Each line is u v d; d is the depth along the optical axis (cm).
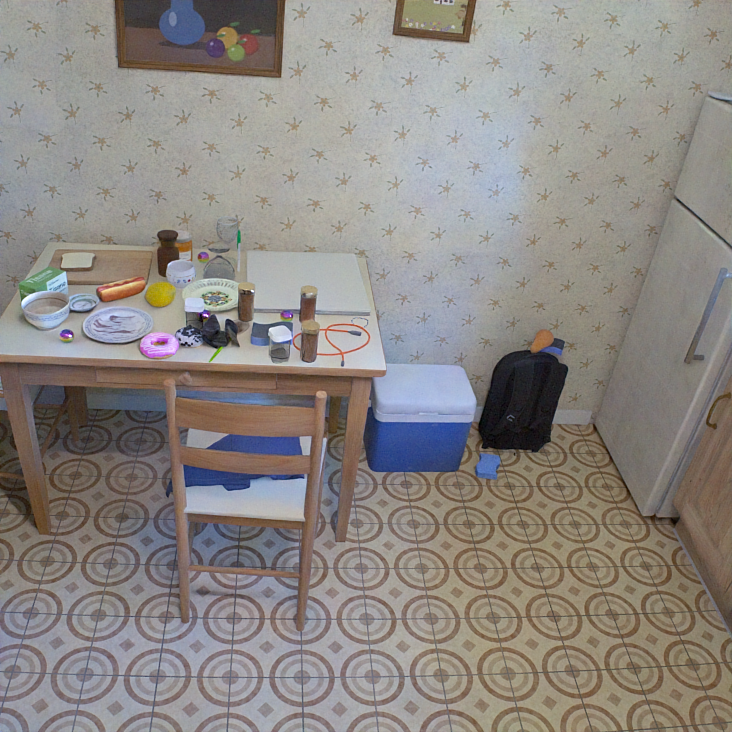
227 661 204.2
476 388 301.4
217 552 237.2
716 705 205.7
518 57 227.9
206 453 175.9
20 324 202.4
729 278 218.5
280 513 192.7
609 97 237.2
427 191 251.5
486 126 240.0
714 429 233.5
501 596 233.9
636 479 271.0
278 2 211.7
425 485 274.3
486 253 266.7
